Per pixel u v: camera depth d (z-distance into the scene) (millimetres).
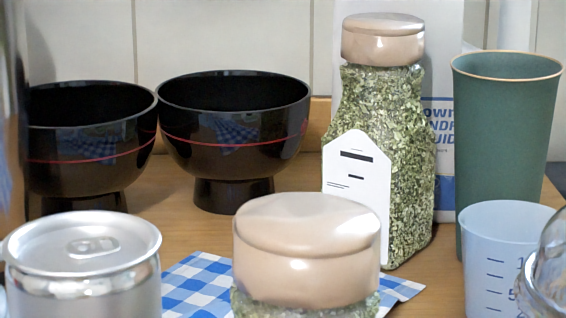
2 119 698
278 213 426
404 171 747
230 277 755
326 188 773
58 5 947
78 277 394
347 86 752
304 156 991
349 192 763
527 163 736
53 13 949
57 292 397
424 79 808
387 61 728
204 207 867
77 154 776
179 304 717
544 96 722
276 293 405
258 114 809
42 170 784
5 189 717
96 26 955
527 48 836
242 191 857
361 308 420
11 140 711
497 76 780
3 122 699
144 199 891
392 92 738
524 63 772
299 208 432
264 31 966
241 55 972
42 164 781
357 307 419
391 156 739
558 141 1017
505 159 732
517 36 827
